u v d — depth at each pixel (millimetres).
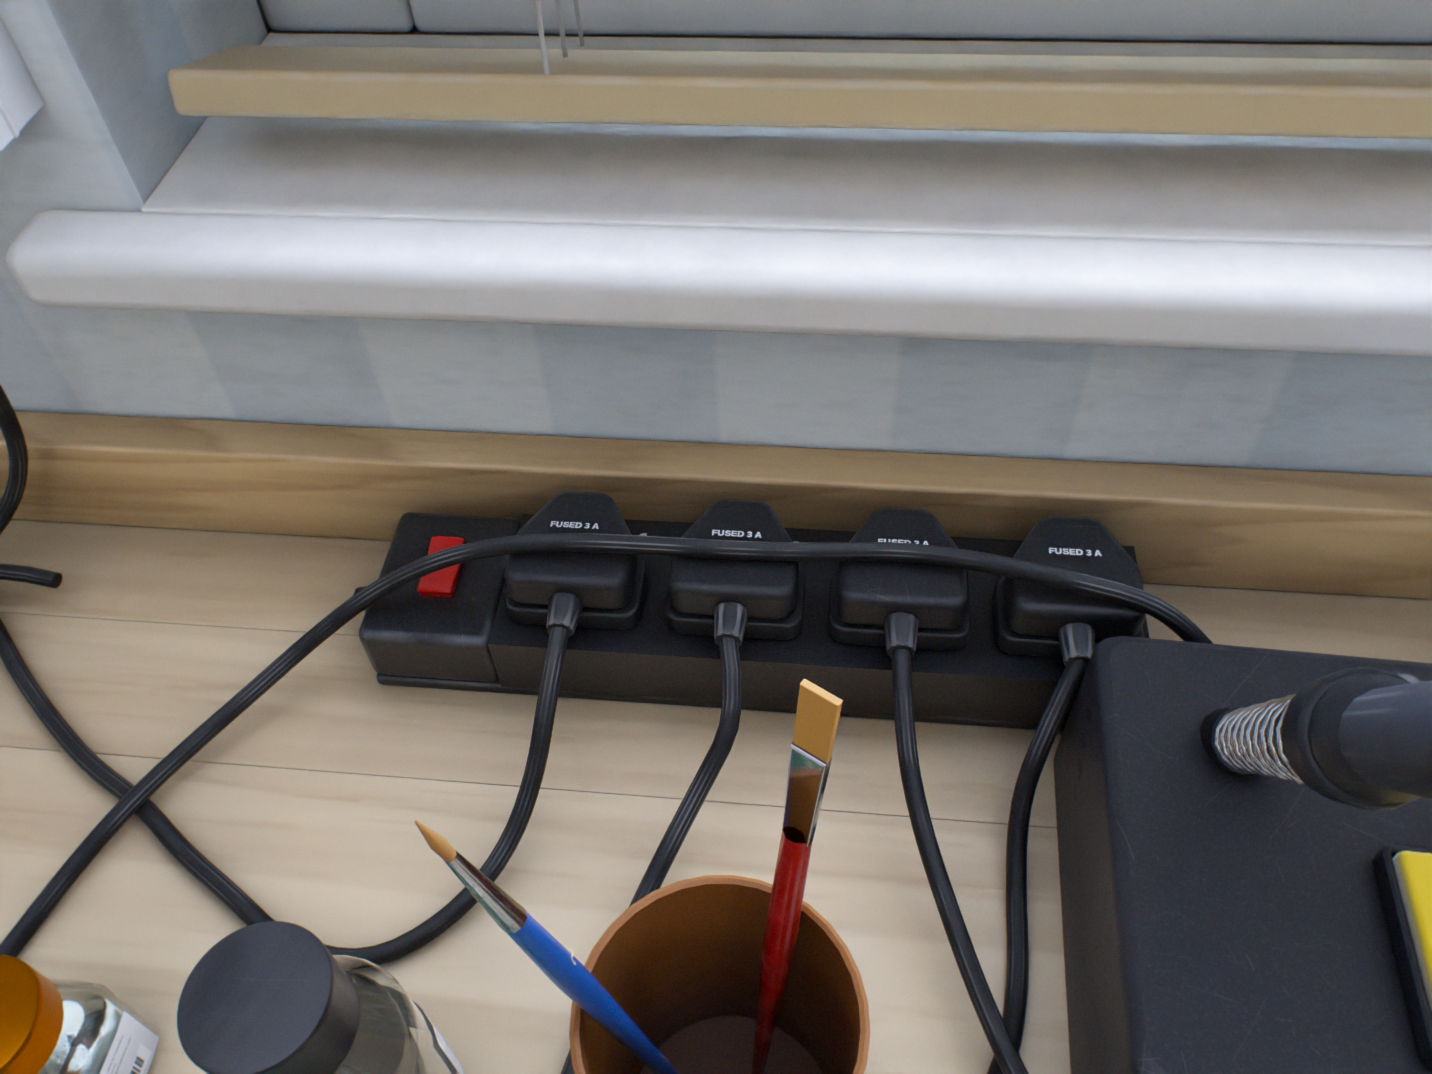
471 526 447
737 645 386
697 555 393
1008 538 444
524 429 458
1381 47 425
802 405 432
